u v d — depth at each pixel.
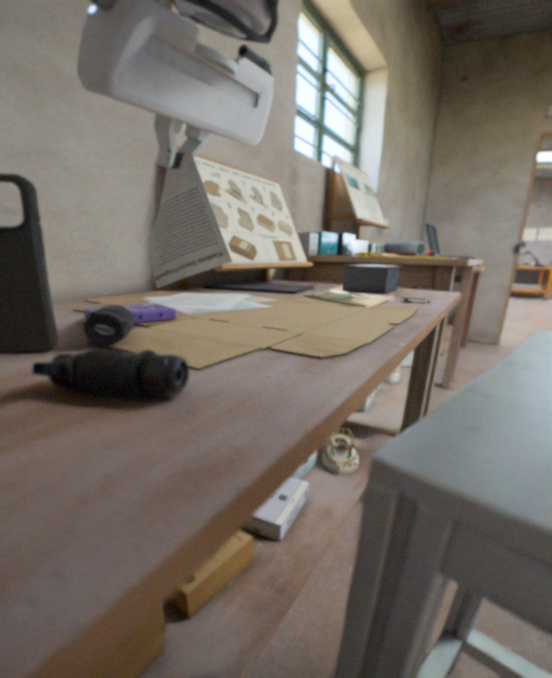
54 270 0.623
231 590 0.623
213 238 0.352
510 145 2.791
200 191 0.342
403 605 0.165
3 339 0.293
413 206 2.861
